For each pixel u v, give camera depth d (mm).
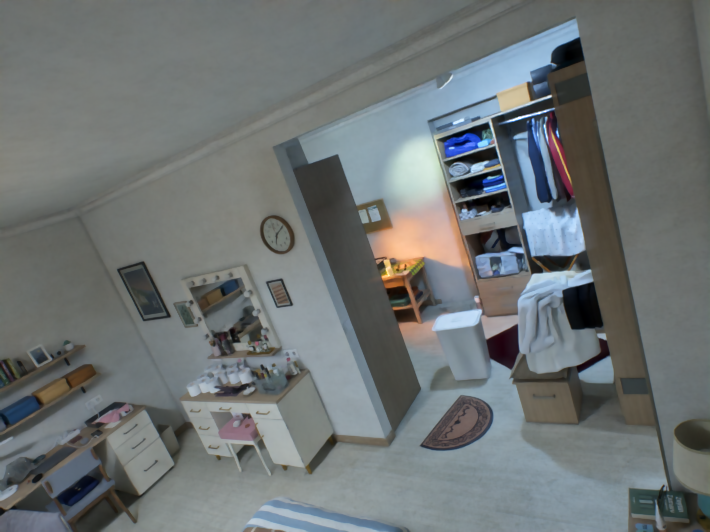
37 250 4320
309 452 3706
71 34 986
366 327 3751
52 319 4339
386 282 5807
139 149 2671
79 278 4590
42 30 925
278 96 2609
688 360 1667
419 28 2186
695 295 1573
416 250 6081
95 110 1596
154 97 1704
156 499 4146
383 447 3721
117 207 4277
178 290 4323
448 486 3086
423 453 3485
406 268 5801
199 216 3753
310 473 3715
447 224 5710
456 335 4052
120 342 4831
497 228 4818
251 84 2068
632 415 3009
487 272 5097
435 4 1851
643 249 1596
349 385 3668
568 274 3377
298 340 3757
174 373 4988
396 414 3932
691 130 1400
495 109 5060
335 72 2517
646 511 1826
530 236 4754
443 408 3939
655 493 1886
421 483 3198
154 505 4068
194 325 4408
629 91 1438
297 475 3765
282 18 1364
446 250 5861
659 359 1716
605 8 1386
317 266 3328
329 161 3665
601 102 1486
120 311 4879
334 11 1475
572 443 3065
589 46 1442
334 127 5931
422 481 3213
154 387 5065
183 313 4423
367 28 1836
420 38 2286
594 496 2632
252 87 2136
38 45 981
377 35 2016
